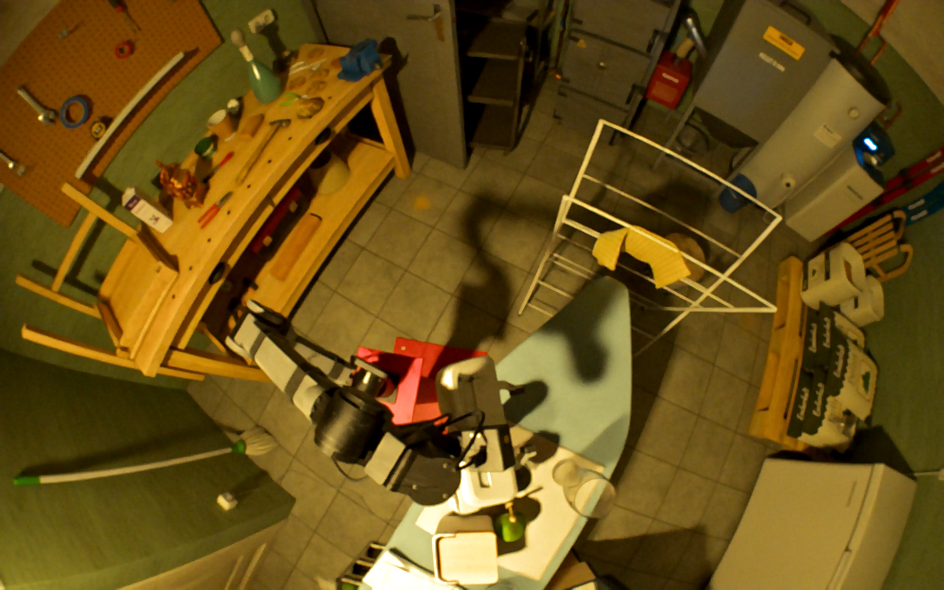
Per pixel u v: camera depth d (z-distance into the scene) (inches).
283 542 49.23
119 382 41.25
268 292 59.80
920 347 28.59
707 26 56.84
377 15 47.45
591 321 30.69
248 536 38.62
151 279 31.89
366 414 12.08
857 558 14.78
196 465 40.82
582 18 52.01
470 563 19.41
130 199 30.44
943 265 25.19
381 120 61.33
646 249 29.35
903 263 39.52
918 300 32.28
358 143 72.82
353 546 49.75
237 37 34.74
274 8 43.10
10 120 11.48
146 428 38.00
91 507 15.93
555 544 23.08
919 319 30.83
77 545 10.15
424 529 24.09
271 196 44.70
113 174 31.71
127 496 22.59
